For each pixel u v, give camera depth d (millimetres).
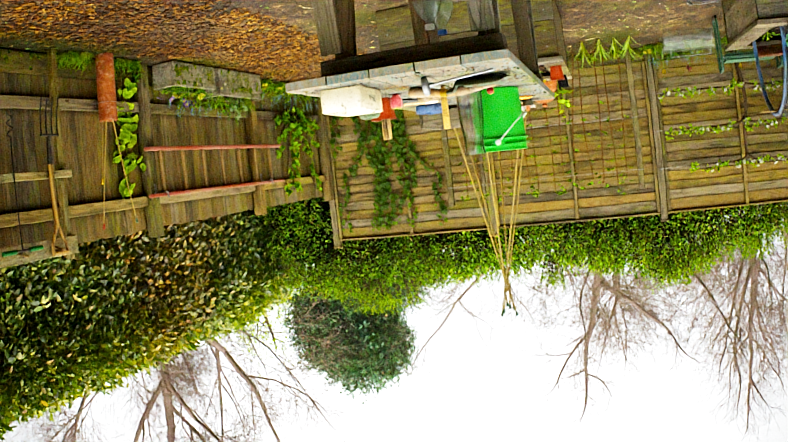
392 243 8804
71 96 4093
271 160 6754
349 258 9013
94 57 4266
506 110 2073
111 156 4457
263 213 6307
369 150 7815
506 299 4618
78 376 5397
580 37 5910
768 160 6368
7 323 4843
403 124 7637
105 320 5833
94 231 4219
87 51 4051
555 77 4076
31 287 5006
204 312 7847
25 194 3645
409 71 1547
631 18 5122
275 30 4379
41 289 5300
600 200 7093
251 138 6280
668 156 6838
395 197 7727
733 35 3812
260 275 8810
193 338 7355
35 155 3748
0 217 3379
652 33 5938
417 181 7696
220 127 5876
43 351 5120
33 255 3483
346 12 1857
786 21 3012
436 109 2438
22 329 5023
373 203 7824
